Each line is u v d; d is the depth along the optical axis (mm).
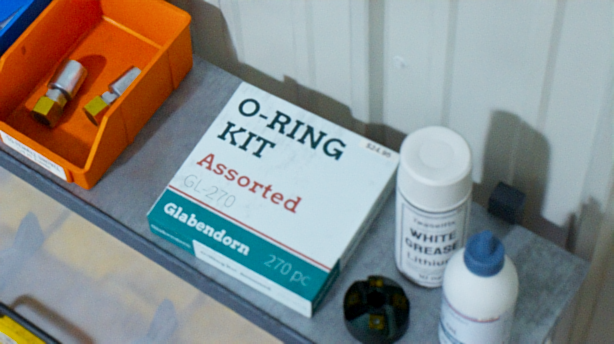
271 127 1482
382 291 1345
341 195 1420
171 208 1444
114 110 1463
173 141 1533
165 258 1448
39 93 1597
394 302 1336
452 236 1303
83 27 1631
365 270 1404
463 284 1228
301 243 1395
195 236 1419
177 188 1457
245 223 1419
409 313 1341
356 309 1348
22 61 1556
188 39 1542
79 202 1502
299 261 1384
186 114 1551
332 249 1386
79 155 1538
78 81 1570
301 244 1394
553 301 1352
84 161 1532
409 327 1360
